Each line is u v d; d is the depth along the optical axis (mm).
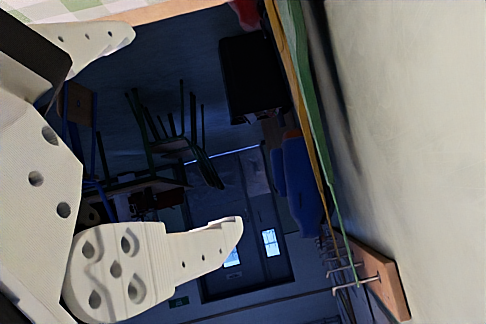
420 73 522
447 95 459
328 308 8047
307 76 1065
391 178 819
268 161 8313
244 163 8695
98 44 157
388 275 989
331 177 1071
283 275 8489
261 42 3455
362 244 1473
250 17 2102
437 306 729
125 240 126
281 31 1607
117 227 122
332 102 1403
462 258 543
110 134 5419
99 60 3341
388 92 687
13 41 119
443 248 609
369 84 806
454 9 397
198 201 8699
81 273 113
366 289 1847
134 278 124
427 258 710
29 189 107
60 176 113
